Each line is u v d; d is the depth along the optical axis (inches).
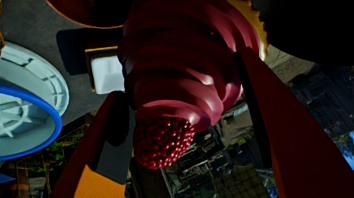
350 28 5.45
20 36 8.58
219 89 2.50
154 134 2.16
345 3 5.11
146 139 2.18
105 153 2.17
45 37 9.31
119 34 11.25
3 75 8.20
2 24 7.59
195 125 2.68
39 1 7.68
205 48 2.14
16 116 11.78
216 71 2.17
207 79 2.30
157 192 101.90
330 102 211.47
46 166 96.69
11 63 8.99
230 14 2.29
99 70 11.05
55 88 12.30
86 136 2.30
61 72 11.80
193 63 2.16
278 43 10.45
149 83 2.18
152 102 2.07
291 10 7.97
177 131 2.20
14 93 8.15
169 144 2.16
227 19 2.16
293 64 130.10
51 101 11.27
